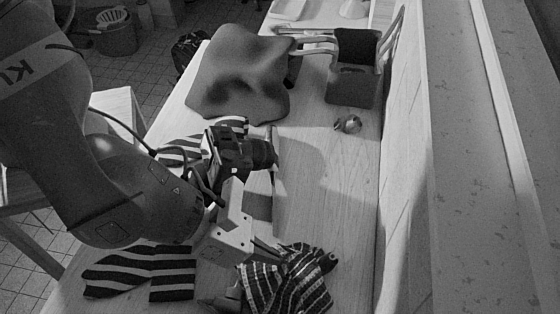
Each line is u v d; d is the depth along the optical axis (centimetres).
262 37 104.6
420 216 44.7
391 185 68.8
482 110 47.3
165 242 55.6
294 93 106.2
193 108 101.0
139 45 281.2
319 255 71.6
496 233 36.1
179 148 59.7
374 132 96.0
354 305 68.0
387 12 112.9
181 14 297.9
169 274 70.8
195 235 57.8
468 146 43.4
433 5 64.4
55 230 180.1
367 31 106.9
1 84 39.5
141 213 48.0
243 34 105.1
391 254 58.9
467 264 34.1
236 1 323.1
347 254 74.4
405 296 45.9
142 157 52.6
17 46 39.4
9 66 39.3
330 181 86.1
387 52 112.9
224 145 74.6
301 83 109.1
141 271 71.6
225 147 74.8
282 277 66.8
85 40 285.8
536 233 33.9
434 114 46.9
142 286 70.6
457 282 33.0
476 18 59.8
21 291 160.9
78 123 43.7
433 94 49.3
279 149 92.6
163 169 55.2
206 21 302.6
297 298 64.9
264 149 80.4
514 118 42.1
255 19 303.8
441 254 34.7
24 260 170.1
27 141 42.1
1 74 39.2
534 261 33.5
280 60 98.6
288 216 80.2
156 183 52.1
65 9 303.2
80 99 44.5
